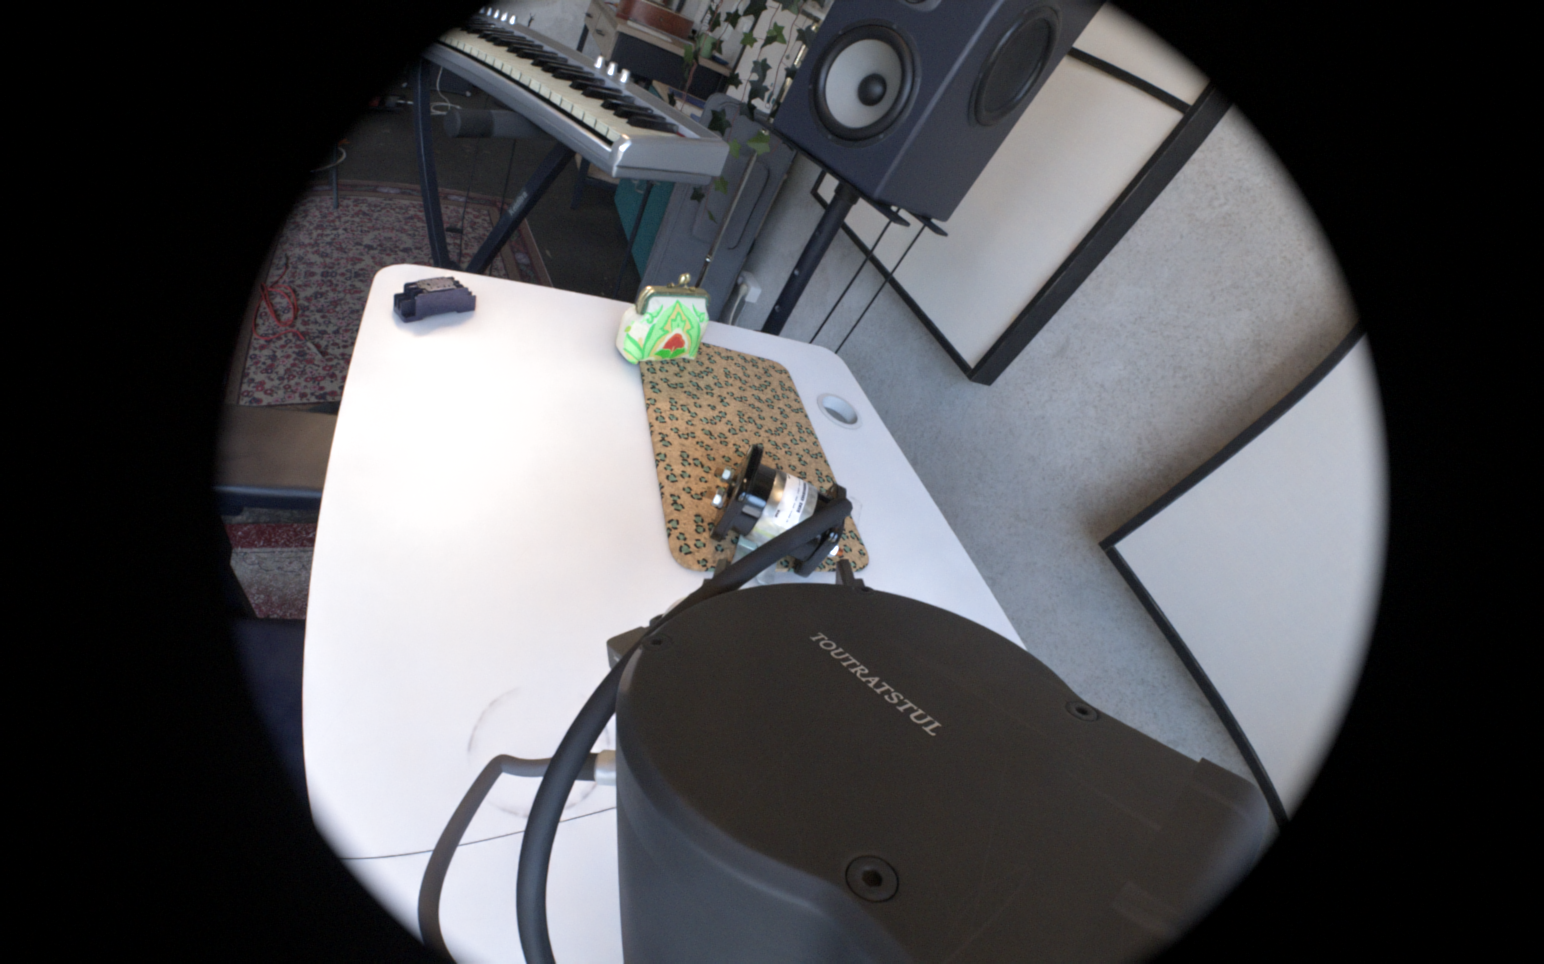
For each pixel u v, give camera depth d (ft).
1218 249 2.592
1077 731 0.184
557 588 1.121
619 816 0.169
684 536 1.370
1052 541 3.474
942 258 3.966
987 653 0.236
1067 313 3.377
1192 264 2.718
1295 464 2.171
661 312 1.678
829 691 0.193
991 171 3.569
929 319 4.063
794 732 0.168
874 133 1.984
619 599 1.178
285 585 2.858
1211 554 2.491
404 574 0.971
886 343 4.790
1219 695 2.417
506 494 1.208
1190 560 2.577
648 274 6.087
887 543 1.795
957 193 2.581
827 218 2.627
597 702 0.227
